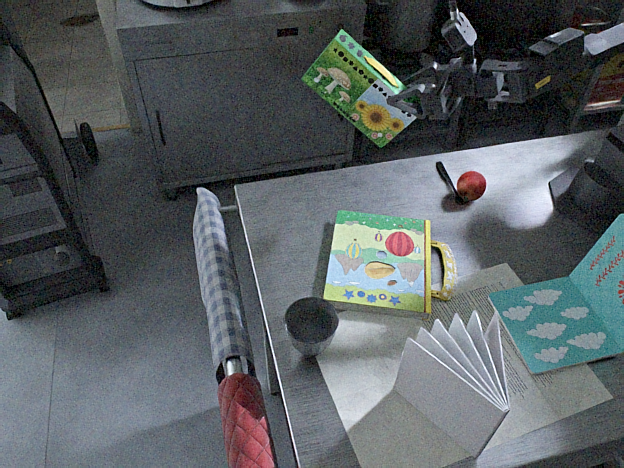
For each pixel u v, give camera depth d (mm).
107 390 1787
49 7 3800
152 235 2282
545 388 838
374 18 2670
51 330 1944
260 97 2156
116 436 1680
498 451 768
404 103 879
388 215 1100
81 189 2298
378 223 1050
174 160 2247
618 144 1052
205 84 2029
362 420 796
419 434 783
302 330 877
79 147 2385
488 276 993
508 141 2797
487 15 2411
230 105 2124
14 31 2023
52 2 3858
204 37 1893
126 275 2128
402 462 754
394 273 963
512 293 954
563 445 776
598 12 2762
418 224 1050
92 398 1766
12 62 1745
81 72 3191
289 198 1130
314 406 810
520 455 764
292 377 843
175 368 1849
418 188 1160
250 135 2253
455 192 1145
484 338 722
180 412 1740
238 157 2321
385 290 936
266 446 783
